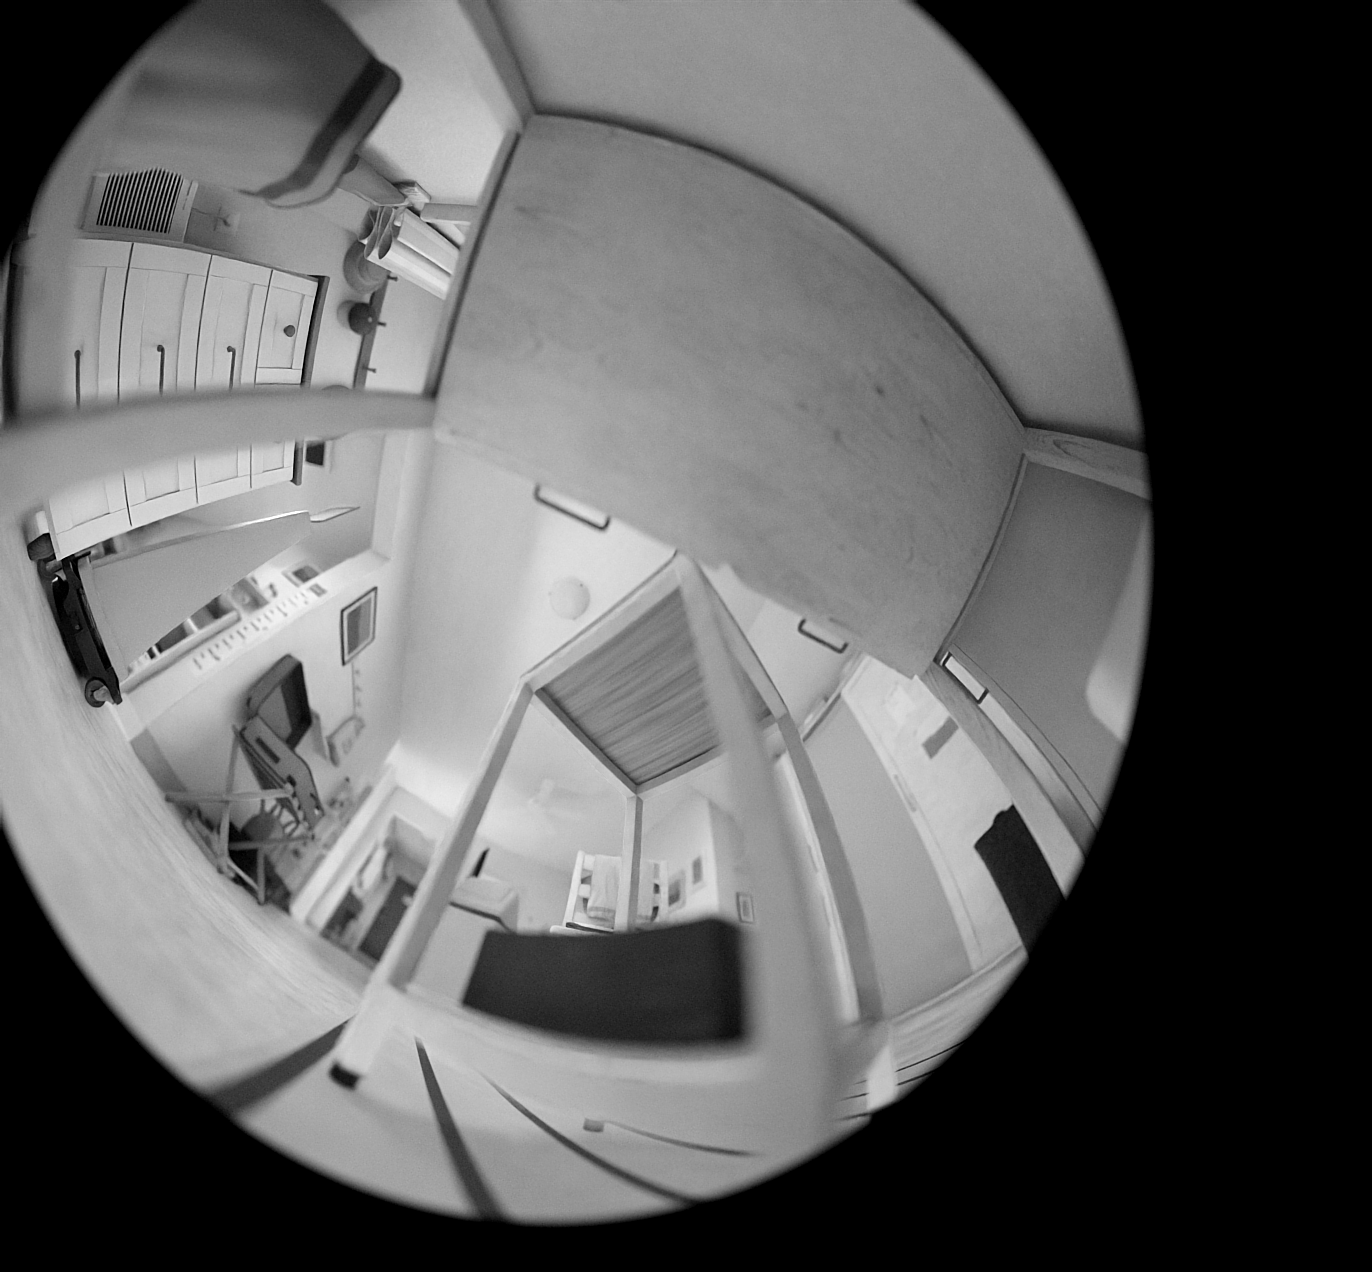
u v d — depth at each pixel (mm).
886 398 296
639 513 438
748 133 221
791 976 63
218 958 128
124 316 231
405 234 740
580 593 2514
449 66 226
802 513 378
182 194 256
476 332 419
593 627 646
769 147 224
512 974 202
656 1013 113
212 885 385
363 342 1379
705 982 116
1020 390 173
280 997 167
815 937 73
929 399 269
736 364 351
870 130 110
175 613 594
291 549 2605
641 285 352
